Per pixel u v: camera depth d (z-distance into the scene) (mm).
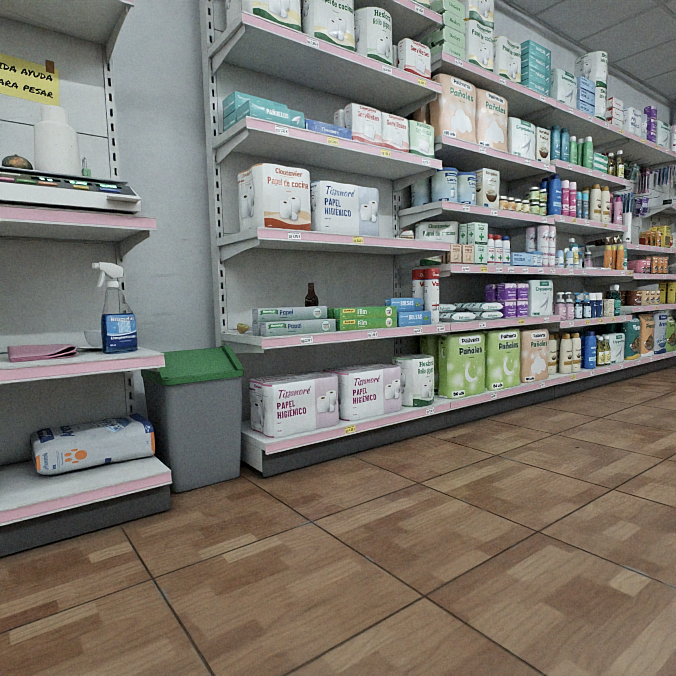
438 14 2145
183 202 1980
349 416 1975
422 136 2156
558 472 1735
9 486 1351
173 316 1986
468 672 827
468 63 2292
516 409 2691
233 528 1366
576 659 850
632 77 4327
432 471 1773
